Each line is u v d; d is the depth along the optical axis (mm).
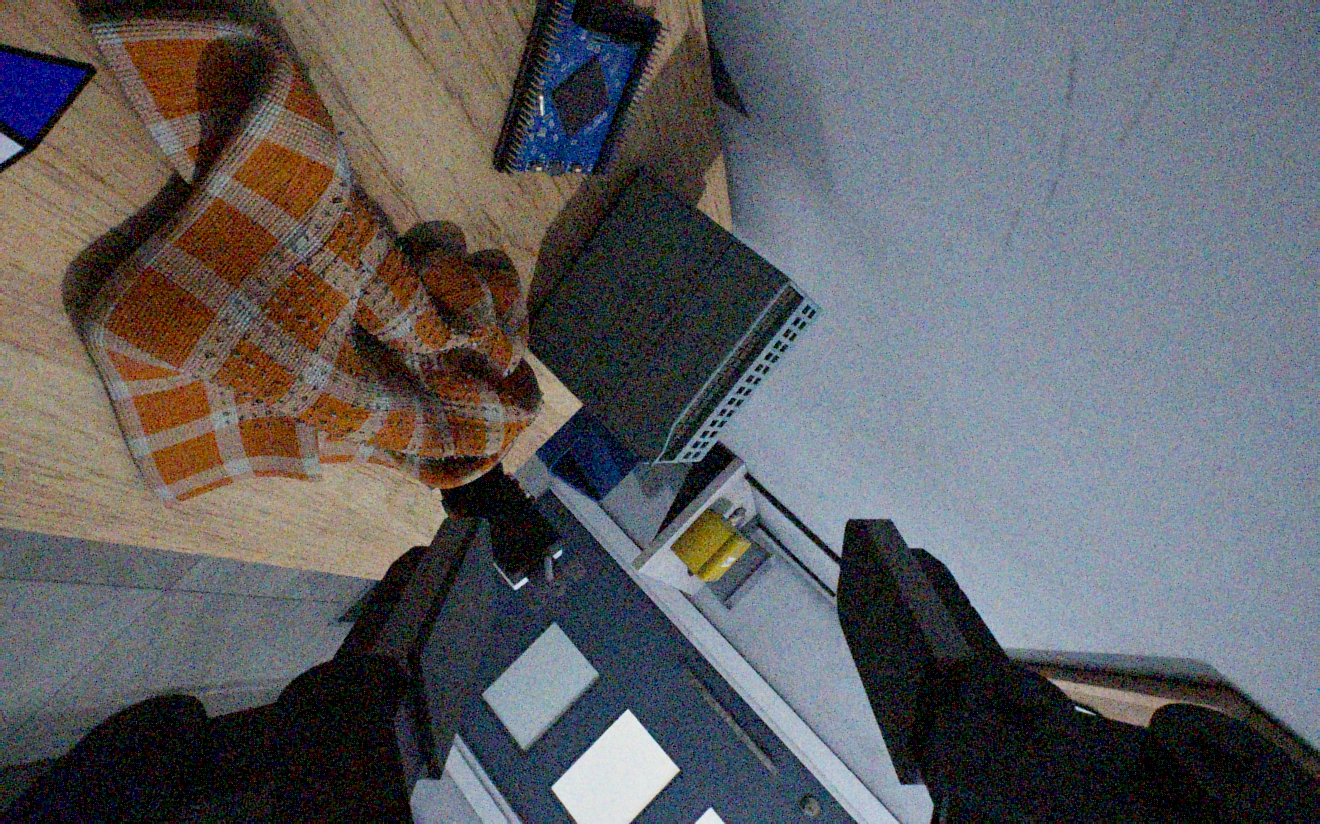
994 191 265
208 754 74
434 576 100
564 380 346
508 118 256
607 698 2310
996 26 211
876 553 105
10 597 1215
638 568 1315
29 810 64
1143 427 304
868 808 2020
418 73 219
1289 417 238
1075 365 308
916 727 88
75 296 191
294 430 264
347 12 192
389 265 240
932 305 365
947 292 344
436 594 96
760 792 2126
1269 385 235
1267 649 367
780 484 1207
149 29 158
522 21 234
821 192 365
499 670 2414
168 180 188
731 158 415
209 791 71
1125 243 236
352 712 75
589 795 2237
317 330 214
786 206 408
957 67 234
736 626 2282
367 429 244
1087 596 504
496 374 308
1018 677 77
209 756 74
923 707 86
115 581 1366
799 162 359
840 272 419
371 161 229
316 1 184
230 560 1574
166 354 196
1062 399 337
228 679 1909
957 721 73
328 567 378
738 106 363
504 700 2393
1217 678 441
